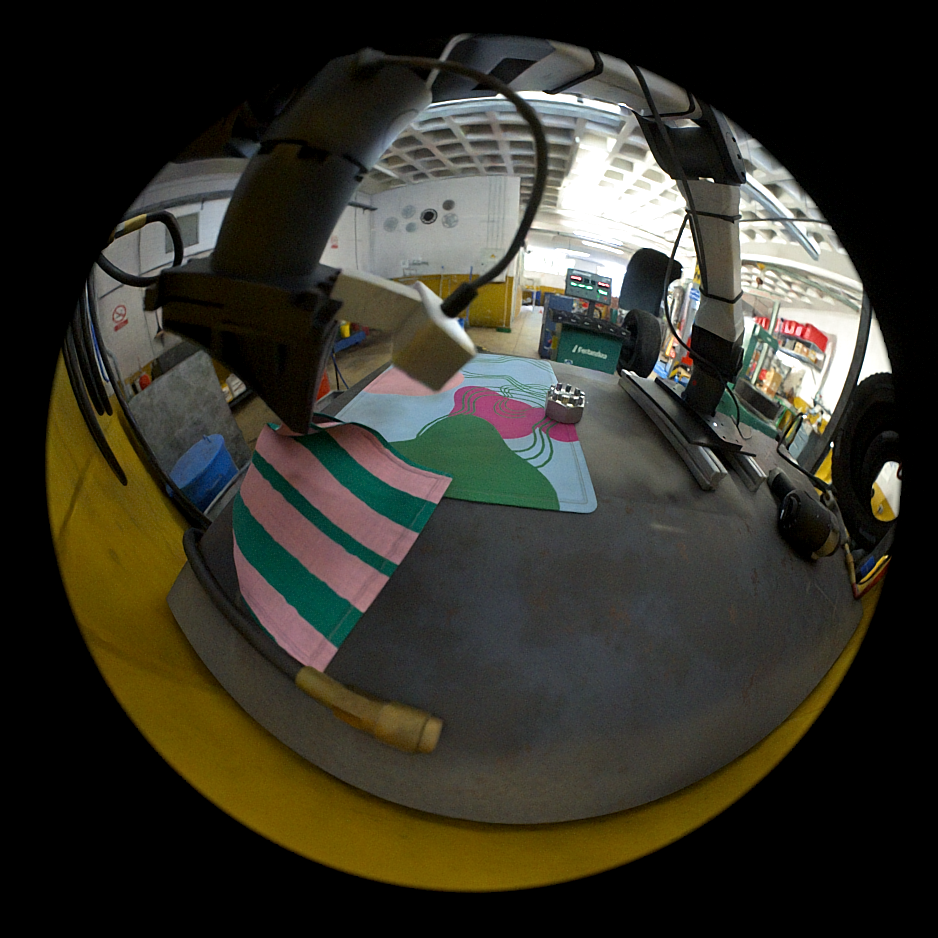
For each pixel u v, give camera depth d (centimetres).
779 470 18.1
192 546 9.5
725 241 7.5
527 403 31.2
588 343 155.1
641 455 24.2
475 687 9.2
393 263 419.9
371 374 38.6
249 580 10.7
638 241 389.4
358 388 34.3
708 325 17.8
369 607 12.2
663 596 12.2
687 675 7.4
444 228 352.6
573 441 25.2
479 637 11.4
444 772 5.1
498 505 18.7
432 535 16.5
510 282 413.0
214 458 67.0
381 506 17.3
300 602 11.4
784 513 12.8
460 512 18.1
